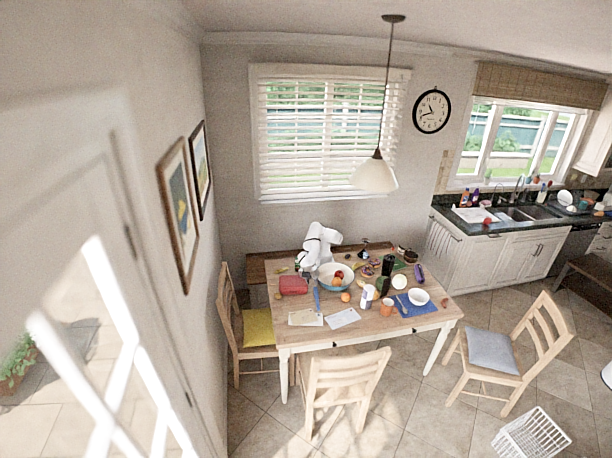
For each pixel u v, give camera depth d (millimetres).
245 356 1951
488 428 1835
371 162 1593
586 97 2639
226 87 2154
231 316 2804
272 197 2596
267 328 1999
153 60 899
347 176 2627
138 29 752
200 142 1849
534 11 860
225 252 2903
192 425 1062
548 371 2199
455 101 2522
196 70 1820
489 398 2034
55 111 368
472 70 2395
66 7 410
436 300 1958
